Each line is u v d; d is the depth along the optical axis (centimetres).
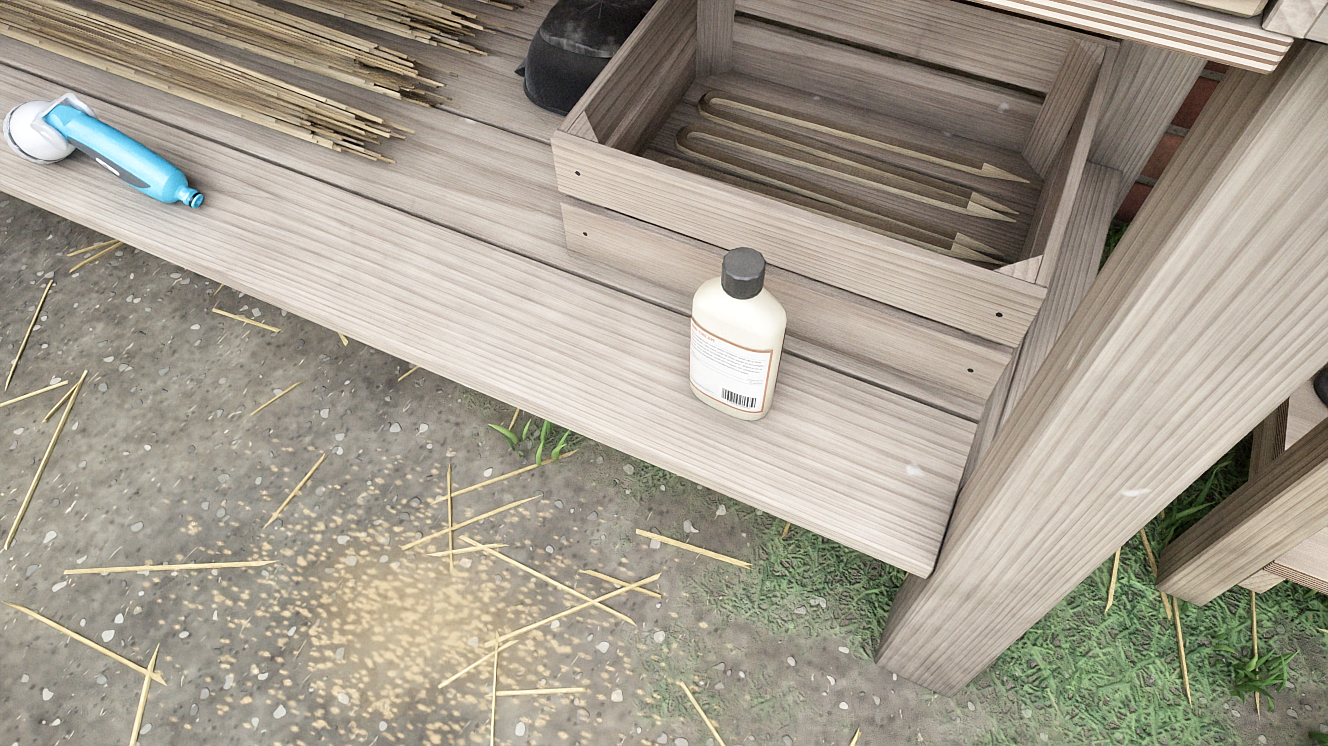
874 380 71.4
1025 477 47.9
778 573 86.4
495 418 96.7
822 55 85.4
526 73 90.0
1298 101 26.7
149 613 85.0
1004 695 79.6
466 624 84.0
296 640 83.4
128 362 101.6
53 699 80.7
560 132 67.8
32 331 104.3
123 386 99.8
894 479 66.3
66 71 94.9
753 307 58.7
